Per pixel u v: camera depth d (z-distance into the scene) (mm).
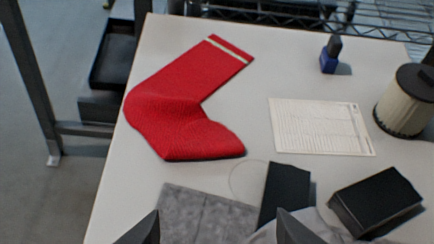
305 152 548
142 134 535
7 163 1319
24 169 1312
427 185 535
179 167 510
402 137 582
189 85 604
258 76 641
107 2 1980
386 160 556
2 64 1616
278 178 485
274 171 492
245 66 654
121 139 528
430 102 523
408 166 553
